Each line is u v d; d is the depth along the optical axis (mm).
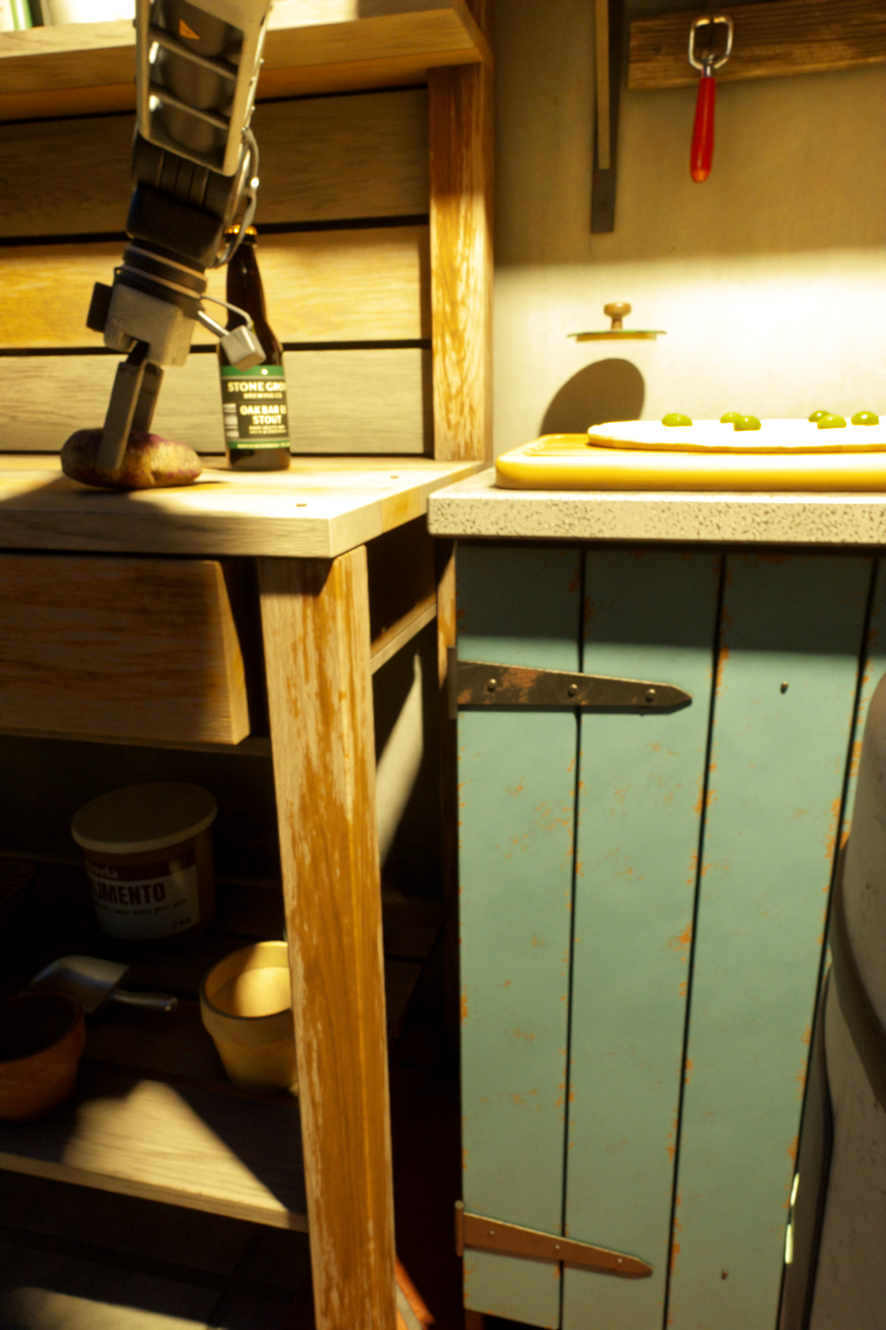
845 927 194
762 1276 753
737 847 642
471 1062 759
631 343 967
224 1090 946
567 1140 762
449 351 985
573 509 571
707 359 988
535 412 1050
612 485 581
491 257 985
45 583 627
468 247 948
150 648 623
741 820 635
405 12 784
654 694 618
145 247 660
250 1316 932
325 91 973
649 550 594
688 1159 735
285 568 588
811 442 574
